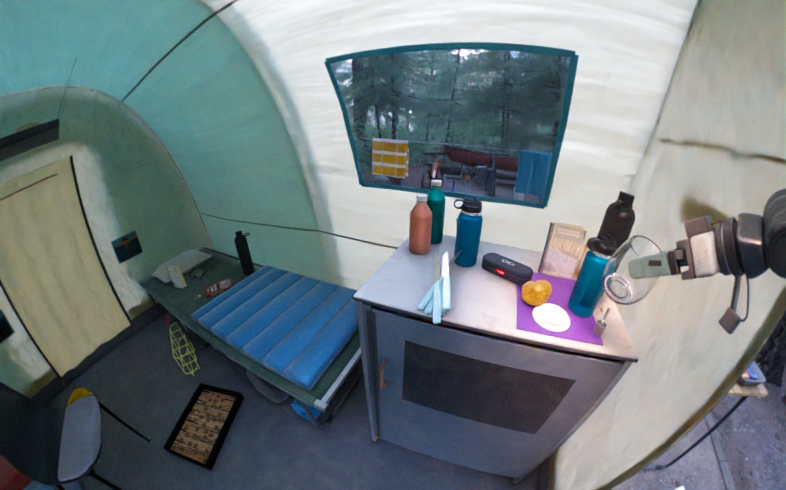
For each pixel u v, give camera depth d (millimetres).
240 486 784
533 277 705
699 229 177
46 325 780
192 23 577
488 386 599
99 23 347
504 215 958
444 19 507
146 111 1169
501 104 672
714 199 270
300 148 1148
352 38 629
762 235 87
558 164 746
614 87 473
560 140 678
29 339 632
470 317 566
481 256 833
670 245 435
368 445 1038
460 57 590
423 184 1005
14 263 545
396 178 1036
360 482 876
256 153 1256
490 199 932
